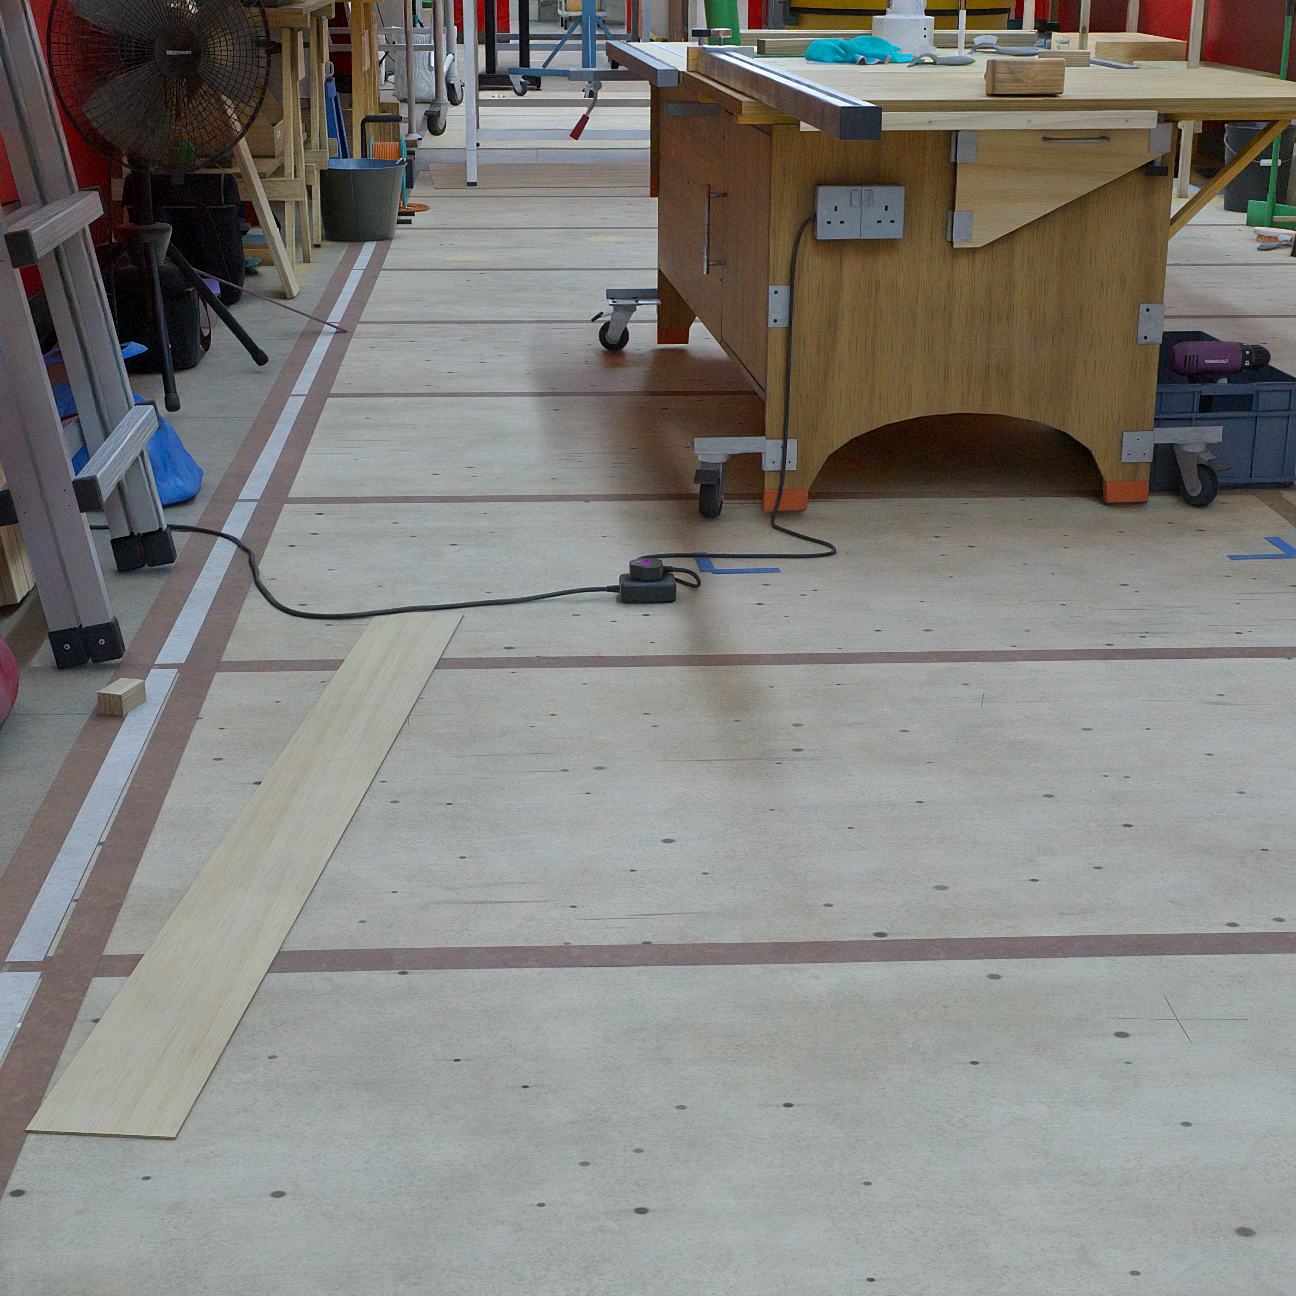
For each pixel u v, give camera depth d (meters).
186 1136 1.851
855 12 6.185
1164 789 2.605
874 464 4.173
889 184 3.631
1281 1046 2.009
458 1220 1.732
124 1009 2.060
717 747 2.730
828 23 6.250
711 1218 1.737
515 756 2.698
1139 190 3.688
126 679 2.875
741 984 2.119
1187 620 3.241
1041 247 3.699
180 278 4.949
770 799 2.569
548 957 2.172
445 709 2.858
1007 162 3.625
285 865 2.375
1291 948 2.201
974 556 3.565
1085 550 3.603
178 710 2.847
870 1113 1.891
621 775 2.639
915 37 4.600
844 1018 2.055
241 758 2.687
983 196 3.638
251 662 3.035
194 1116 1.882
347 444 4.311
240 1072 1.954
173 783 2.608
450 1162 1.813
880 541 3.650
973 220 3.649
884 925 2.246
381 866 2.381
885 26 4.610
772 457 3.758
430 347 5.305
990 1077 1.951
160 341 4.558
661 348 5.308
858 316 3.701
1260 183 7.806
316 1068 1.961
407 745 2.732
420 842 2.444
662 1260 1.682
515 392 4.797
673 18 16.350
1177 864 2.397
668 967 2.153
